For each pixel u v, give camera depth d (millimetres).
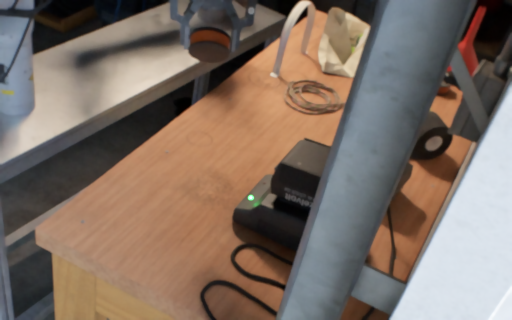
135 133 2760
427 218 1210
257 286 1011
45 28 3315
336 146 461
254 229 1089
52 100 1575
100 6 3229
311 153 1037
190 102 3012
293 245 1067
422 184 1290
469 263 403
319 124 1395
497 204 371
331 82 1545
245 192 1180
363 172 493
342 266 556
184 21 995
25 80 1459
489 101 920
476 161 363
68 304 1112
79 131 1541
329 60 1569
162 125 2837
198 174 1197
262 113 1391
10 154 1397
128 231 1056
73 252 1013
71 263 1036
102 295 1045
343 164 497
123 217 1078
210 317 945
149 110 2909
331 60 1571
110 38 1855
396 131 460
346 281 564
